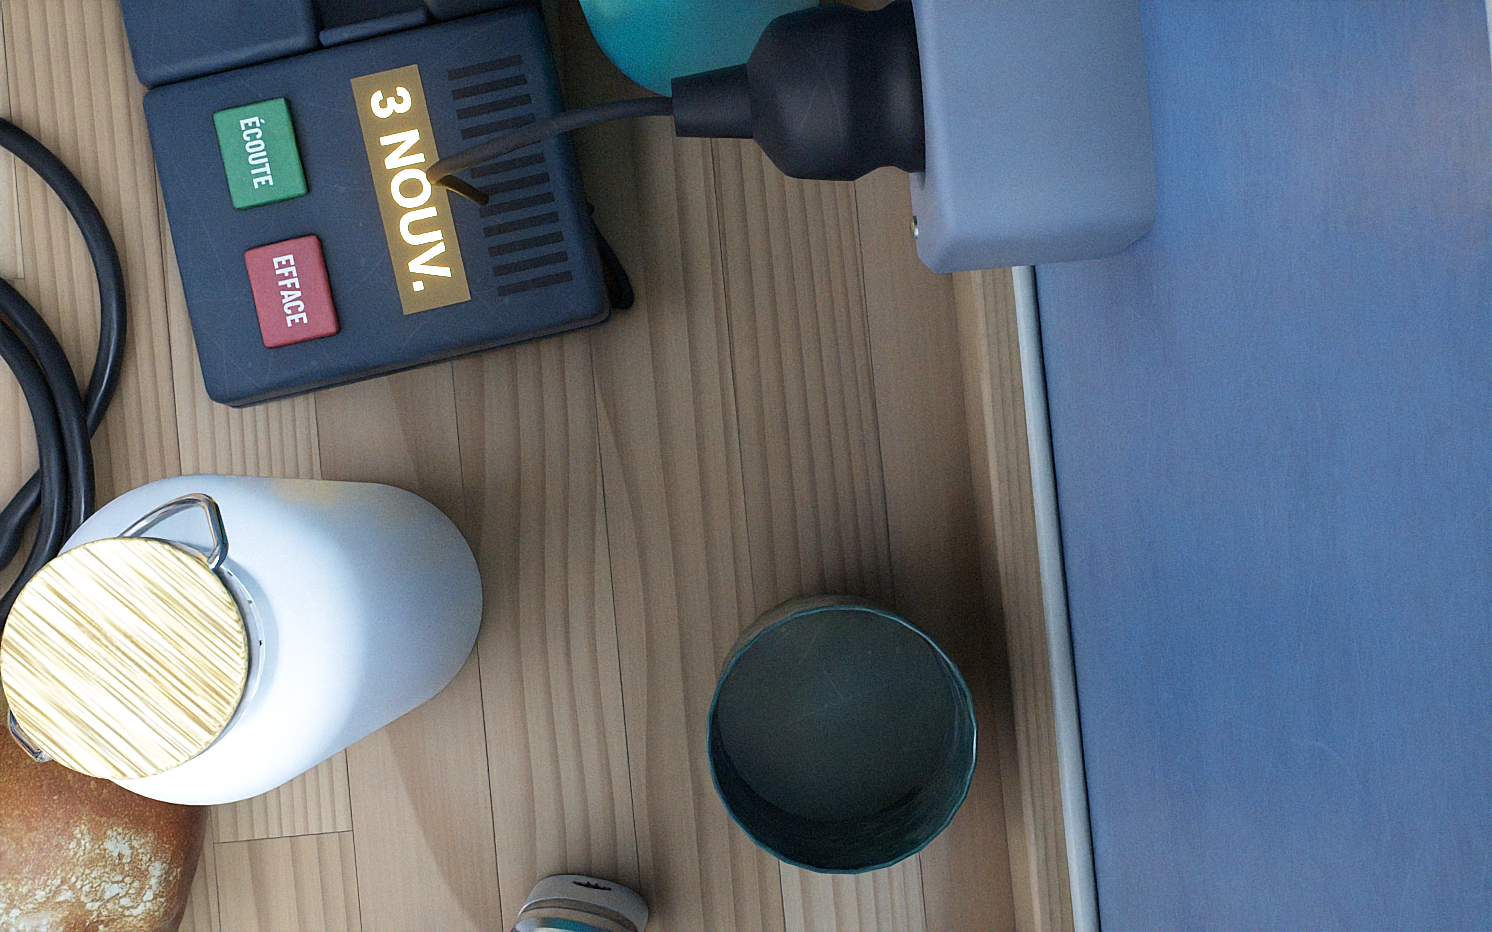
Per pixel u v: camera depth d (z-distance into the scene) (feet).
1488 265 0.811
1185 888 1.581
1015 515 2.076
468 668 2.268
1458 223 0.840
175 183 2.166
